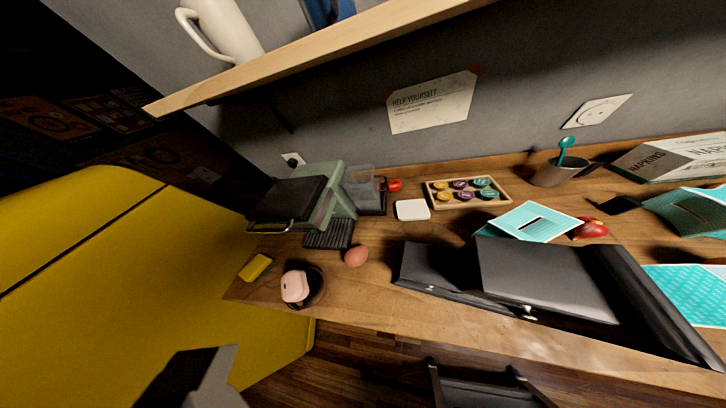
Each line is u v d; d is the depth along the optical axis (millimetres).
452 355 769
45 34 1956
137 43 331
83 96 2156
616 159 448
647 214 331
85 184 392
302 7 191
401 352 820
